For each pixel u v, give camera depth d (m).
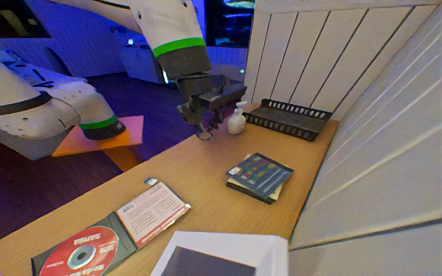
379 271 0.110
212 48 2.778
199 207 0.366
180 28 0.245
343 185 0.259
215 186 0.417
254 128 0.680
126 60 3.711
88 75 4.198
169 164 0.486
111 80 4.106
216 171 0.463
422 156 0.141
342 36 0.594
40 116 0.367
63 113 0.417
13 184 1.253
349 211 0.191
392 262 0.105
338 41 0.609
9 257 0.281
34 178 1.307
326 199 0.284
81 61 3.939
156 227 0.316
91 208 0.361
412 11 0.478
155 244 0.300
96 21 3.765
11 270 0.265
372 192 0.174
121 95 3.105
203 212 0.355
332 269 0.154
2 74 0.307
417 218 0.111
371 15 0.523
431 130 0.154
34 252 0.287
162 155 0.522
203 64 0.290
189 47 0.264
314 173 0.460
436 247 0.088
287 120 0.740
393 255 0.108
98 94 0.534
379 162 0.202
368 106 0.437
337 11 0.559
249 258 0.132
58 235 0.312
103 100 0.554
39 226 0.326
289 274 0.229
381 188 0.164
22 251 0.289
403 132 0.193
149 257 0.283
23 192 1.191
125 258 0.278
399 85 0.317
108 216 0.340
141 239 0.302
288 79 0.805
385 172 0.176
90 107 0.497
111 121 0.599
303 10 0.605
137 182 0.426
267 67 0.823
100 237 0.305
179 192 0.400
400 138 0.191
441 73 0.200
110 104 2.701
